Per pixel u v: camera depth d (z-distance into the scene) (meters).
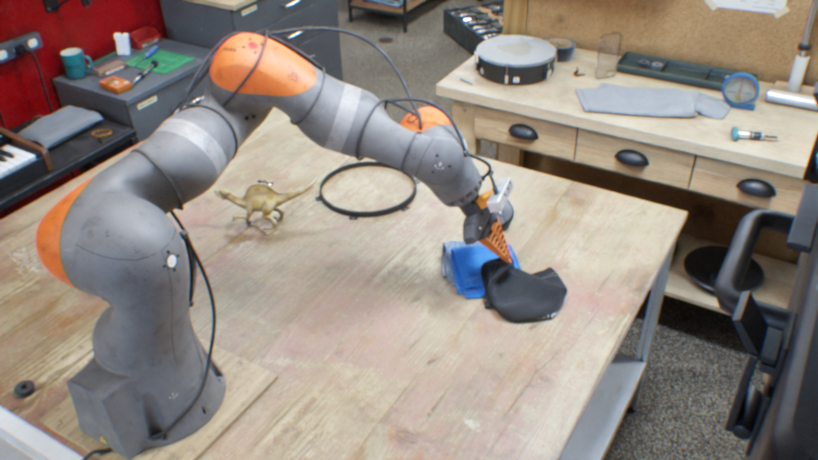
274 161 2.171
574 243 1.808
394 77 4.420
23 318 1.637
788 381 0.288
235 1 3.001
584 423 1.998
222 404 1.407
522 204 1.953
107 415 1.250
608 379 2.124
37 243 1.186
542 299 1.605
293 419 1.386
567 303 1.630
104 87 2.743
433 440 1.338
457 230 1.865
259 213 1.951
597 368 1.471
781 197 2.044
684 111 2.167
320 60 3.577
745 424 0.347
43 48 2.785
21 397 1.446
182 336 1.297
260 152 2.217
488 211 1.594
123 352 1.243
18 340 1.580
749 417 0.351
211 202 2.001
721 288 0.428
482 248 1.721
